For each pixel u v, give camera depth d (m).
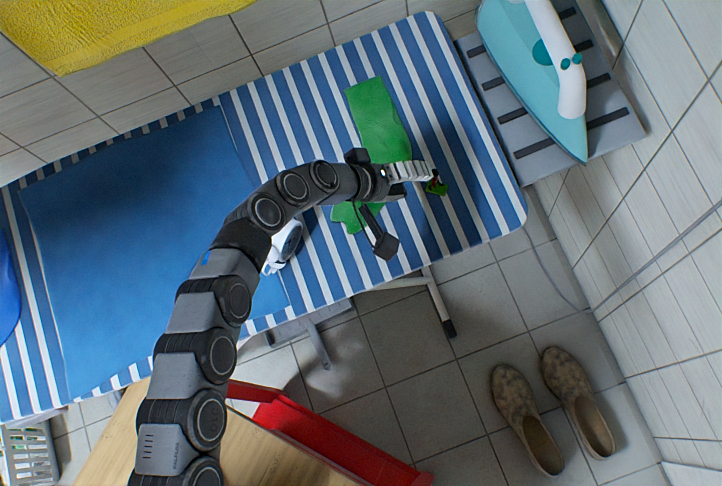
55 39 0.683
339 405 1.852
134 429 1.040
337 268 1.021
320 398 1.863
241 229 0.698
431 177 0.933
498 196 1.016
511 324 1.846
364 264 1.017
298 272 1.027
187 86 1.304
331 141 1.071
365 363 1.870
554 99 0.988
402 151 1.048
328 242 1.032
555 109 0.994
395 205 1.033
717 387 1.204
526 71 1.009
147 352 1.026
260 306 1.021
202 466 0.589
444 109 1.060
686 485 1.582
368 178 0.870
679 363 1.340
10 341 1.058
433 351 1.854
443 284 1.895
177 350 0.620
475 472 1.769
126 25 0.700
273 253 0.972
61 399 1.026
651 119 1.045
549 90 0.989
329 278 1.018
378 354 1.871
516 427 1.732
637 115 1.087
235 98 1.110
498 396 1.773
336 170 0.832
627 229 1.328
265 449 1.008
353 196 0.869
